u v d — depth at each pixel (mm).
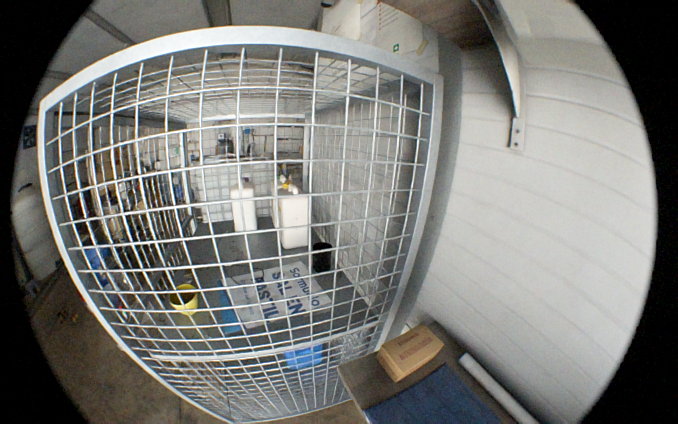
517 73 150
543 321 153
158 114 477
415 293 457
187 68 2929
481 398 178
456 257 342
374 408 198
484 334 260
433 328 367
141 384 524
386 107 488
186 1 939
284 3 1564
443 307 371
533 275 187
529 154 185
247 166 2388
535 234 188
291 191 884
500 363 208
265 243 917
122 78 1760
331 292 645
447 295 361
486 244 277
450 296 353
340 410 779
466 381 224
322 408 759
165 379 298
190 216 969
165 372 322
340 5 585
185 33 119
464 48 226
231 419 561
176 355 314
